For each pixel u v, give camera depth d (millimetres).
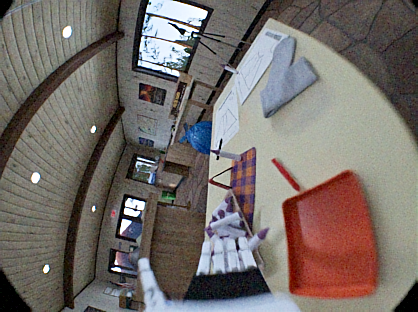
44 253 760
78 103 1798
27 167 779
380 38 245
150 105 3851
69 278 1053
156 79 3119
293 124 238
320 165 166
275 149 271
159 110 4022
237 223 281
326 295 63
